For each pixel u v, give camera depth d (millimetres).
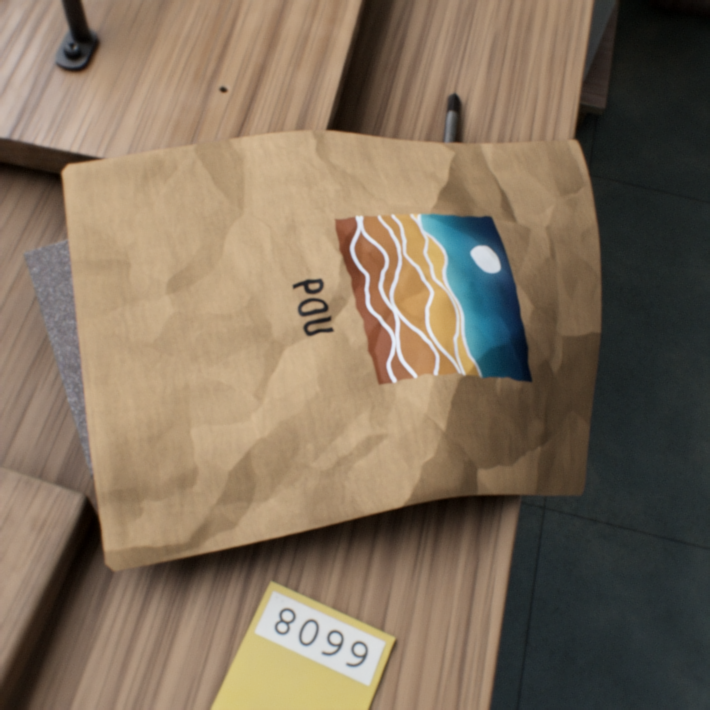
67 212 367
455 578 337
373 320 351
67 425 354
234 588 329
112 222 366
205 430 327
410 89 451
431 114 444
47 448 349
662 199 1405
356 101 444
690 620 1098
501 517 349
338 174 385
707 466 1196
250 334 347
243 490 323
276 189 377
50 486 322
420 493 322
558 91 458
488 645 326
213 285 356
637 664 1069
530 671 1056
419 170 404
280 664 316
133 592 326
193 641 319
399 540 342
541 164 429
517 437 358
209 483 322
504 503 352
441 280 364
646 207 1395
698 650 1082
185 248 363
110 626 320
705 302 1320
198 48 413
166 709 308
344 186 383
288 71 410
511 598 1095
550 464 377
